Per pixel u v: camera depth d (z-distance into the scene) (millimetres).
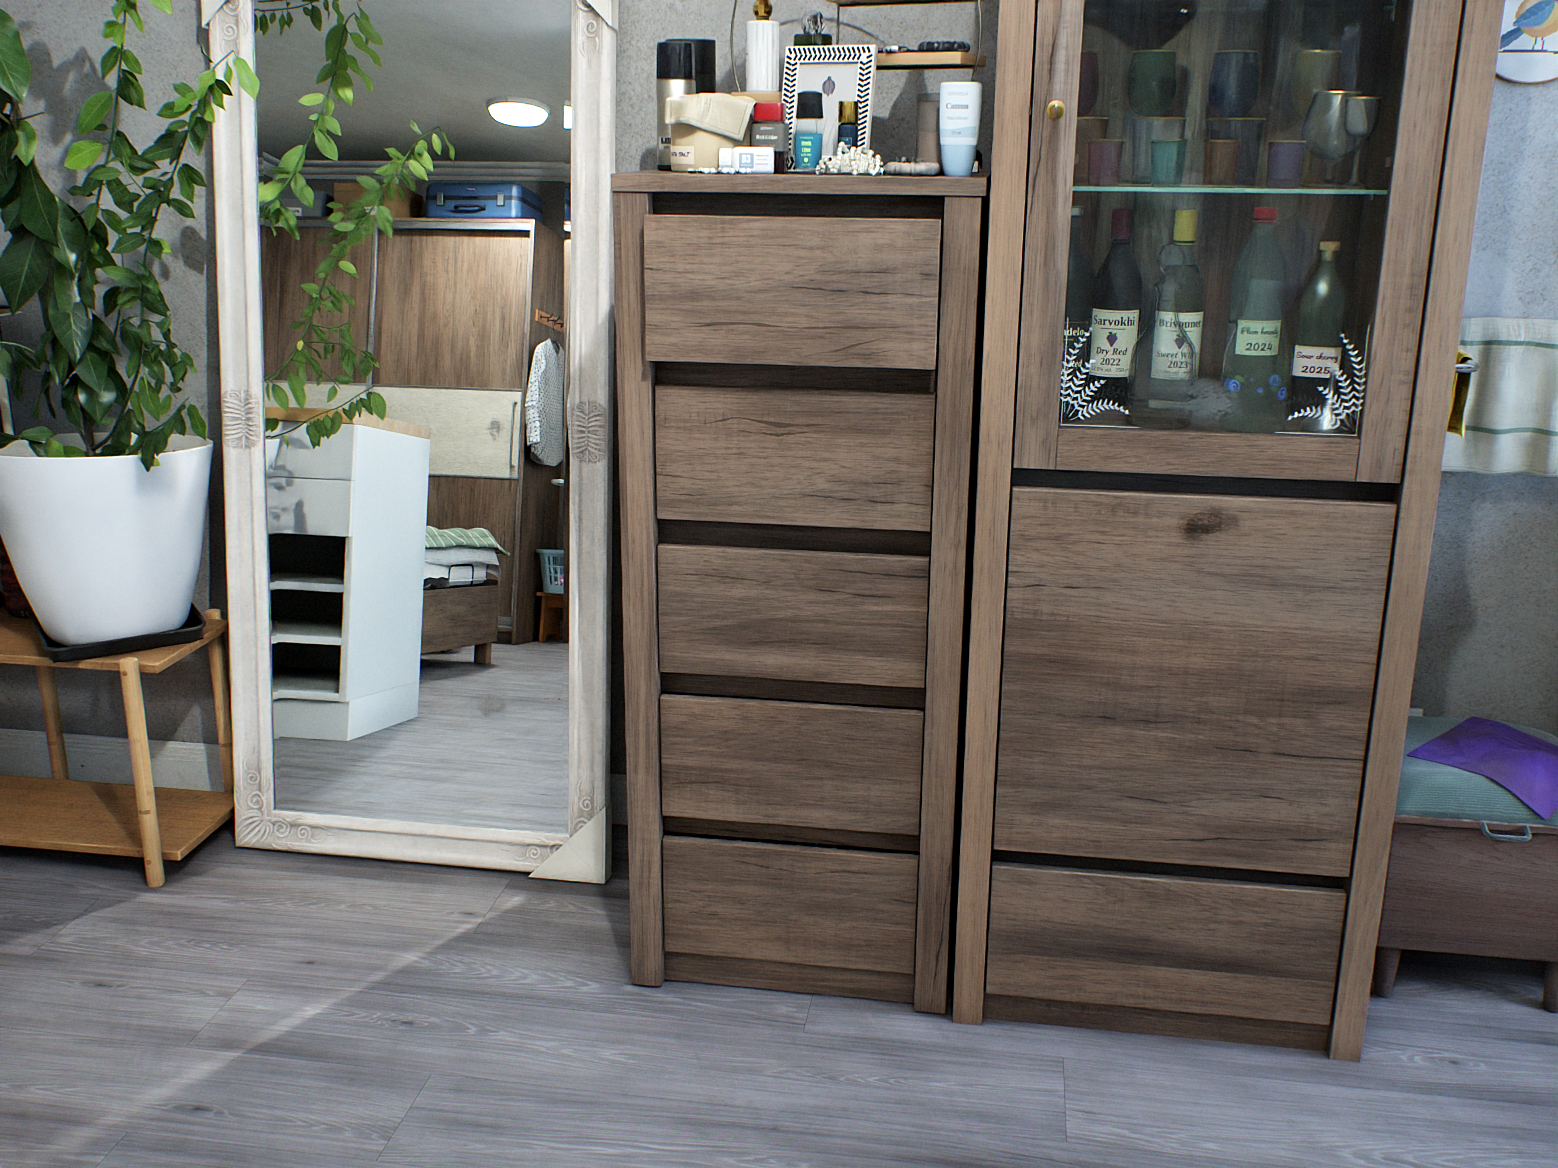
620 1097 2088
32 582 2550
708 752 2238
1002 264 1941
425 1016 2277
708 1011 2295
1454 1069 2165
